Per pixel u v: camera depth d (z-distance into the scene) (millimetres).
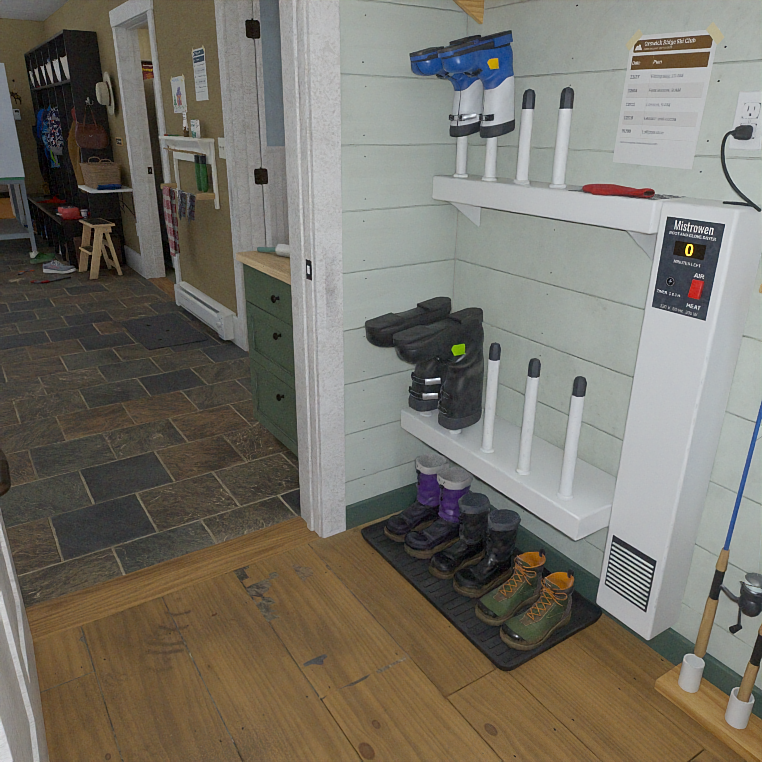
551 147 1772
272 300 2456
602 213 1496
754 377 1426
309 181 1825
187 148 4240
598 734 1544
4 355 3977
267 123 4872
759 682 1560
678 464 1480
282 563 2131
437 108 1978
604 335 1744
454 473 2205
